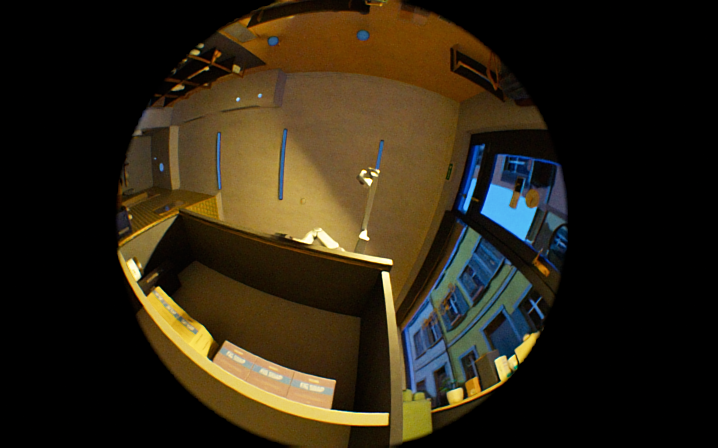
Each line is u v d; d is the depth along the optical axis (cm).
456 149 182.6
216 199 287.0
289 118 217.1
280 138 231.8
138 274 20.7
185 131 237.3
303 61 145.0
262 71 161.8
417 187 234.0
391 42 88.7
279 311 47.8
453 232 188.2
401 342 247.1
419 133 201.3
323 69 167.7
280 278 48.8
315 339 41.1
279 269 47.2
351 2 39.8
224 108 189.6
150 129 156.1
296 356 34.7
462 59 67.6
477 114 125.7
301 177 254.2
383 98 188.7
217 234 46.3
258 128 227.7
